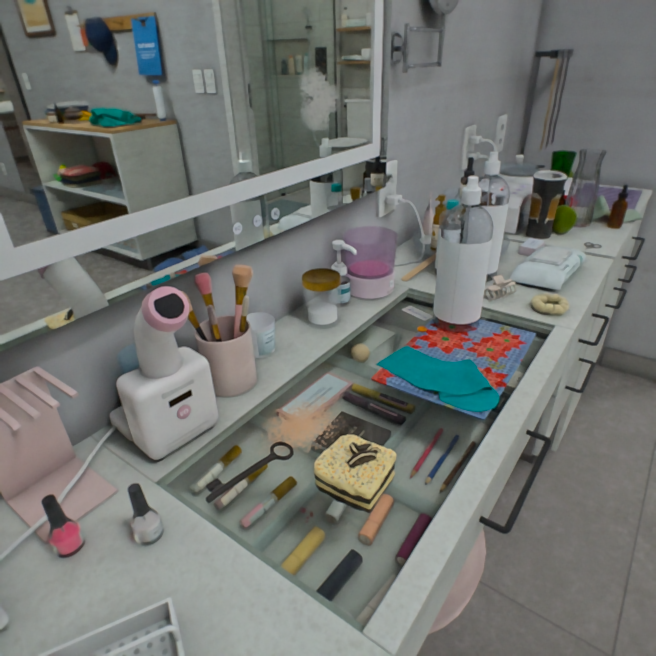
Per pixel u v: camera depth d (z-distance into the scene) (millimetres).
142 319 525
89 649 417
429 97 1194
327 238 1009
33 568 499
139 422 583
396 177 1156
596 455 1622
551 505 1452
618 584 1234
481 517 614
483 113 1507
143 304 514
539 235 1287
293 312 975
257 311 892
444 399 709
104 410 682
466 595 811
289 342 874
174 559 503
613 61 1615
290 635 433
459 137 1411
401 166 1179
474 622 1164
